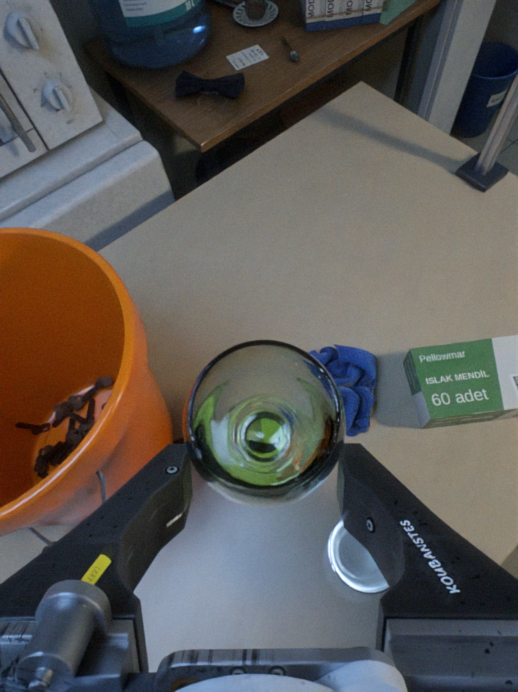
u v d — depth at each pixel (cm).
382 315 65.7
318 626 49.1
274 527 53.7
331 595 50.3
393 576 14.7
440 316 65.1
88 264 40.2
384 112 85.1
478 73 188.1
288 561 52.0
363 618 49.1
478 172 75.3
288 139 83.4
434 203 74.5
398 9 111.9
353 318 65.8
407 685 10.3
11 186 78.7
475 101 179.1
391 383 60.9
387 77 145.7
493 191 74.9
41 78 71.6
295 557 52.2
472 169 75.7
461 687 10.3
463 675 10.2
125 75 107.3
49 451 57.5
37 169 80.3
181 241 74.2
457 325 64.2
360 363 58.1
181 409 61.1
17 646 10.9
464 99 181.0
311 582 51.0
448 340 63.3
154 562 52.9
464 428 57.6
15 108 72.0
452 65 130.1
